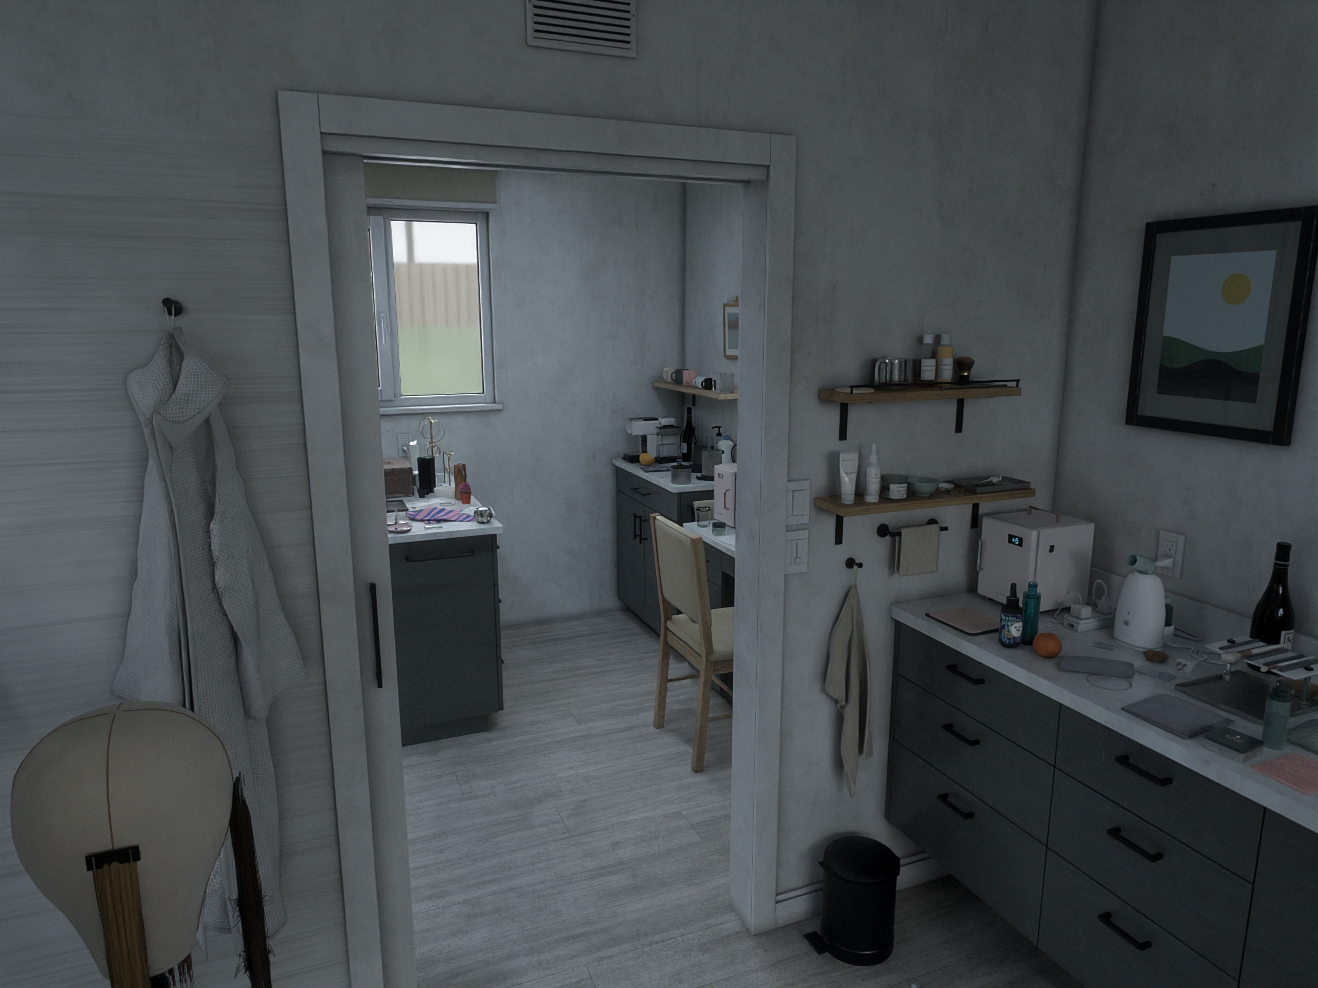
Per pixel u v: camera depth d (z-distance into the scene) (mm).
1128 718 1788
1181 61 2172
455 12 1761
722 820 3048
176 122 1612
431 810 3106
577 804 3145
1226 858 1629
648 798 3185
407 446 4514
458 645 3560
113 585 1710
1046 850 2040
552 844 2910
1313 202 1921
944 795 2337
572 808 3120
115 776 849
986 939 2475
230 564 1634
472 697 3624
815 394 2255
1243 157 2052
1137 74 2284
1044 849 2042
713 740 3614
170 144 1614
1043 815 2037
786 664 2376
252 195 1681
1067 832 1975
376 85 1729
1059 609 2354
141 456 1688
